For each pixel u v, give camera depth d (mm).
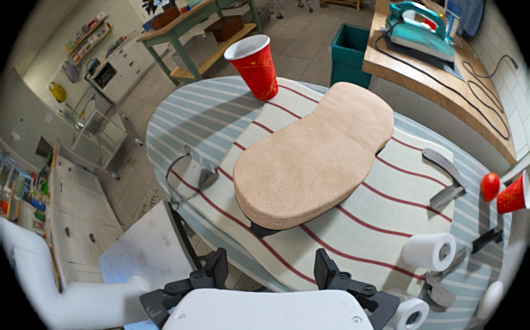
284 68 1715
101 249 753
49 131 1004
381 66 308
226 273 136
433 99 269
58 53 963
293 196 112
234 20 1798
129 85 2458
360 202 213
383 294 71
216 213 253
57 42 805
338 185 119
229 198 259
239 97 349
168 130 362
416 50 295
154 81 2406
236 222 241
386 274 160
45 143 862
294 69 1676
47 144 902
